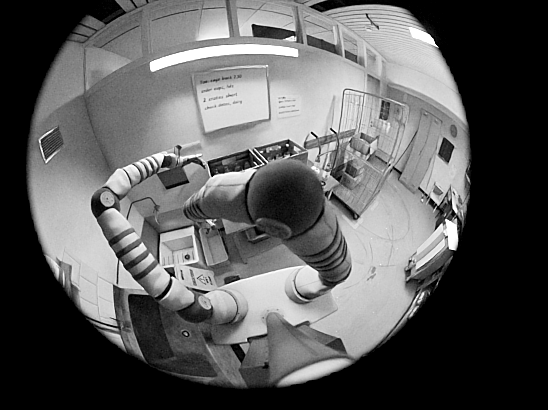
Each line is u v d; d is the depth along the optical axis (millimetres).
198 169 1211
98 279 236
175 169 1054
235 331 250
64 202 226
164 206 1259
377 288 629
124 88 618
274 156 1378
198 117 986
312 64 1050
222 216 210
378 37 651
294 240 148
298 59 986
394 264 741
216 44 726
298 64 1014
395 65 1206
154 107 807
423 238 659
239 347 412
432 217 754
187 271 915
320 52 985
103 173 721
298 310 306
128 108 710
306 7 643
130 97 679
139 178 383
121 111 690
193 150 1105
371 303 506
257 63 913
